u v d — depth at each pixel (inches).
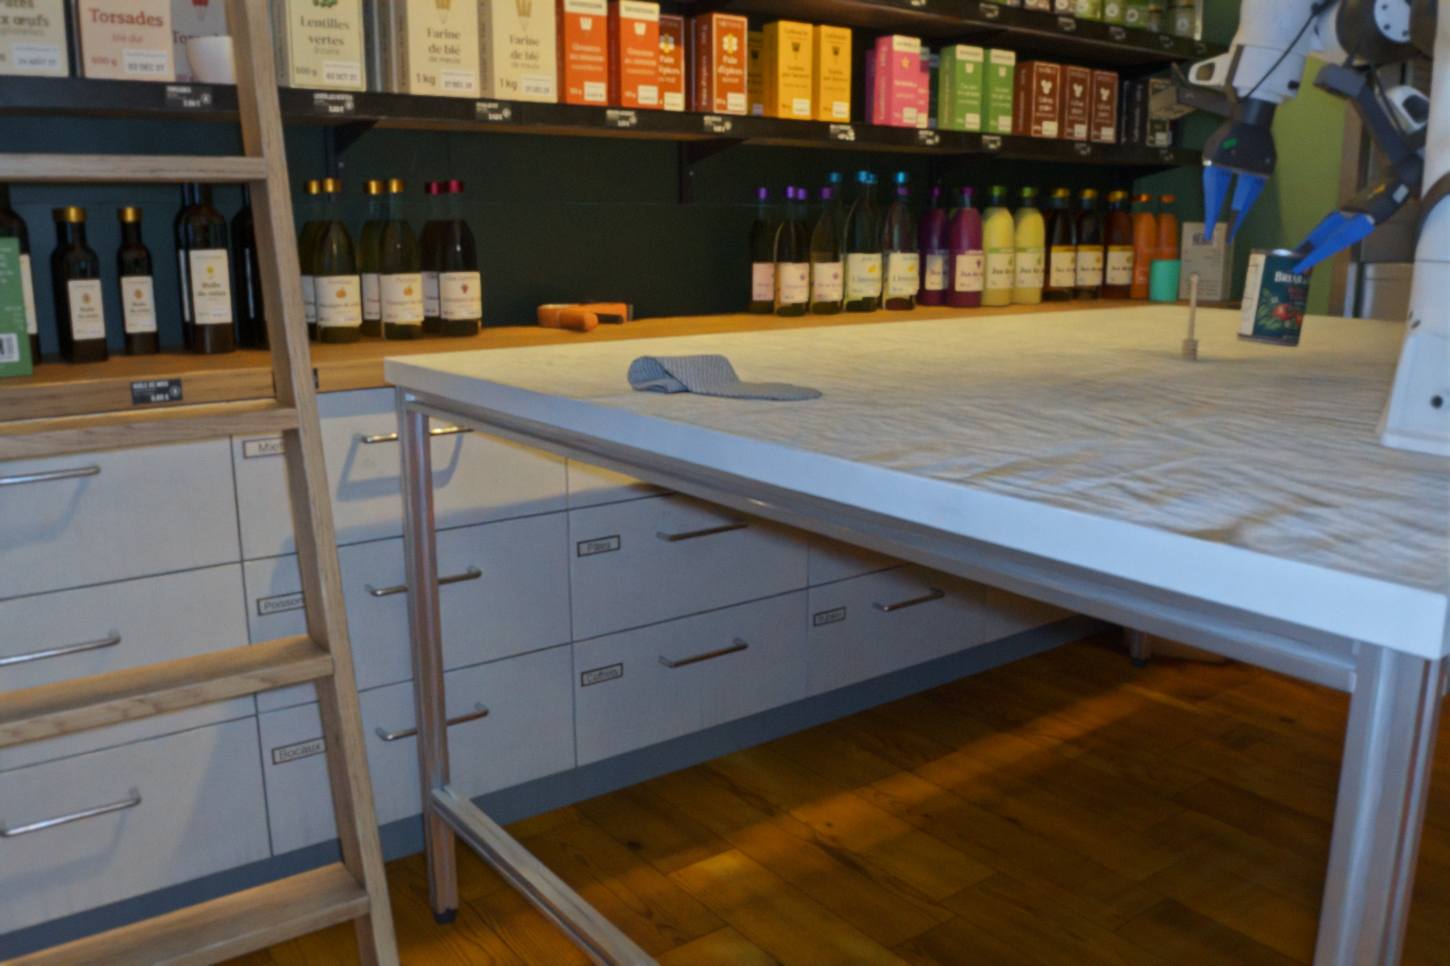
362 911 50.05
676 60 81.59
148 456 58.43
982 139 96.09
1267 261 50.13
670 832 76.95
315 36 64.62
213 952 46.39
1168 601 25.94
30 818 57.82
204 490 60.35
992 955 63.50
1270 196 116.70
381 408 65.29
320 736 66.39
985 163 112.51
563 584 74.31
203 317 65.94
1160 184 126.41
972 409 42.57
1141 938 64.80
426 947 64.29
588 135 85.76
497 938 65.19
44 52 57.14
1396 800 22.35
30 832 57.92
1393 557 23.31
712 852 74.44
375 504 66.04
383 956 50.72
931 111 100.11
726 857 73.84
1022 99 101.23
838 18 96.12
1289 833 75.92
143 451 58.25
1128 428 38.55
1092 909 67.73
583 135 85.73
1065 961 62.85
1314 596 22.81
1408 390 35.59
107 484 57.50
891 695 98.24
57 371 59.32
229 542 61.56
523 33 71.88
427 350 68.14
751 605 83.91
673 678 80.84
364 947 51.93
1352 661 23.03
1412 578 21.88
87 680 46.60
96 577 57.90
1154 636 107.29
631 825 77.86
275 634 63.86
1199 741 90.03
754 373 53.12
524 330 81.18
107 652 58.79
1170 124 118.01
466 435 68.63
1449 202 34.31
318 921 48.90
